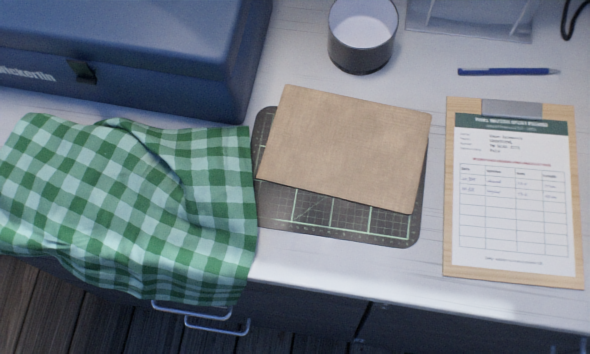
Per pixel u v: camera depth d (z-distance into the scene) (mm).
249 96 829
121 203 772
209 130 795
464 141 797
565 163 779
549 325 713
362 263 750
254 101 840
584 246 743
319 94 832
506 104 805
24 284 1643
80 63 721
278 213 776
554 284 725
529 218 755
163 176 779
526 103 804
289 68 856
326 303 942
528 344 975
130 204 772
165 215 777
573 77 828
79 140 792
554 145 788
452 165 786
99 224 770
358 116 816
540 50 846
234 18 689
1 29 702
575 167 777
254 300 1042
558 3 872
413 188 775
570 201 760
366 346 1539
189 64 686
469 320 853
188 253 763
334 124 814
